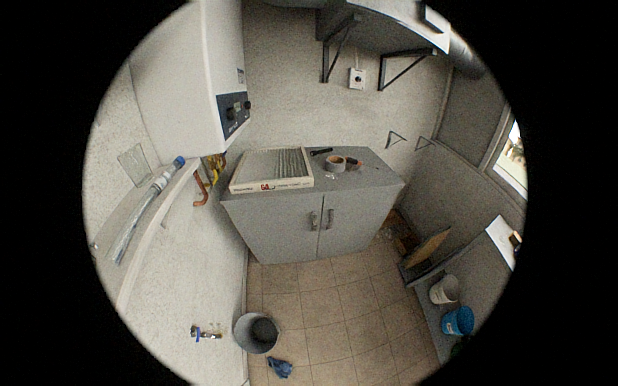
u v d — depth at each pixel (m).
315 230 0.718
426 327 0.530
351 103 0.760
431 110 0.771
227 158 0.896
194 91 0.230
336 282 0.987
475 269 0.466
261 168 0.698
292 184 0.584
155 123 0.241
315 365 0.483
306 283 0.991
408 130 0.901
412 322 0.606
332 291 0.930
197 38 0.141
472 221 0.571
